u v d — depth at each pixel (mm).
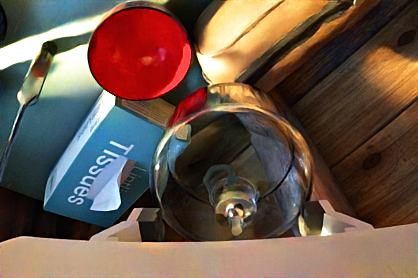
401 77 423
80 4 297
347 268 85
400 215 353
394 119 411
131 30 325
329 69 535
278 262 91
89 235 962
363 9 257
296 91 573
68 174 374
